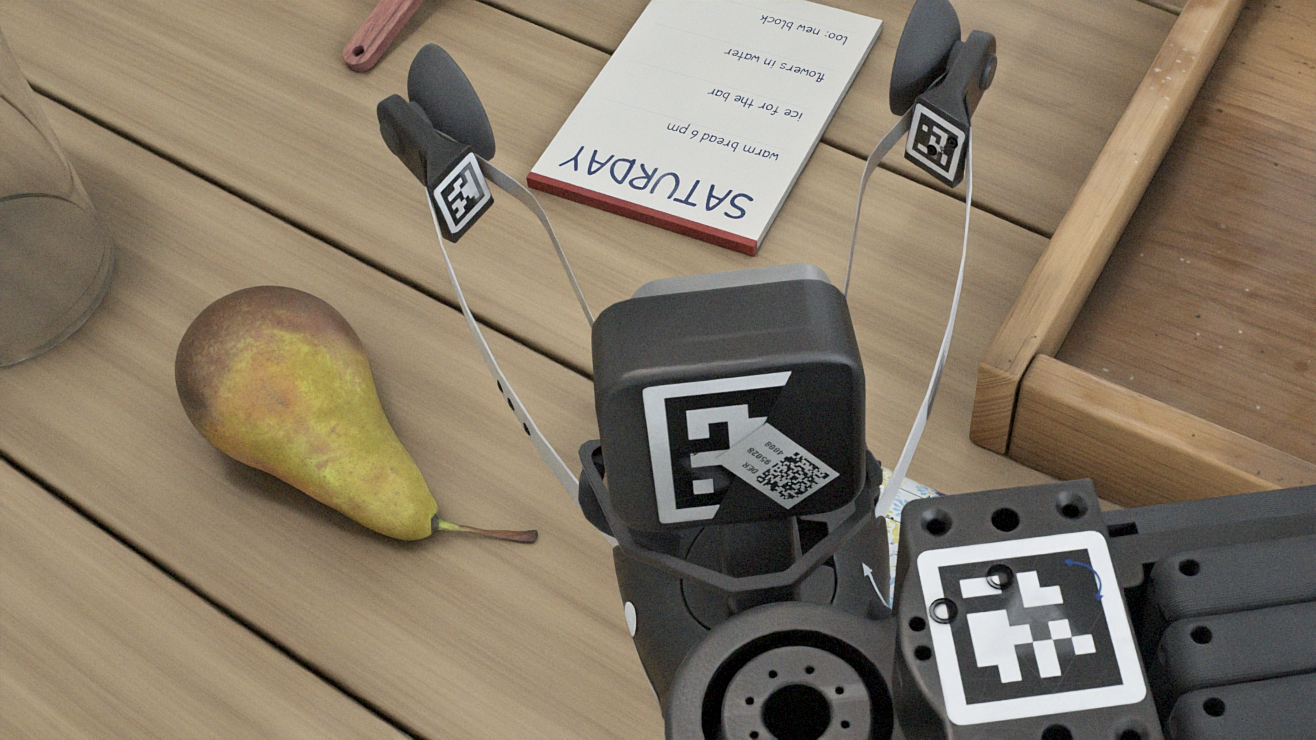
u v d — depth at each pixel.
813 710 0.270
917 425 0.398
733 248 0.658
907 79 0.471
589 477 0.355
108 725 0.548
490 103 0.722
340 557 0.584
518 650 0.556
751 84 0.709
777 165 0.678
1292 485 0.516
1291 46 0.693
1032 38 0.724
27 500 0.609
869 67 0.719
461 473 0.603
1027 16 0.733
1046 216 0.659
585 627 0.560
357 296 0.659
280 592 0.577
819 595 0.353
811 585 0.354
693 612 0.354
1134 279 0.620
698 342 0.312
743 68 0.715
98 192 0.708
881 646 0.267
